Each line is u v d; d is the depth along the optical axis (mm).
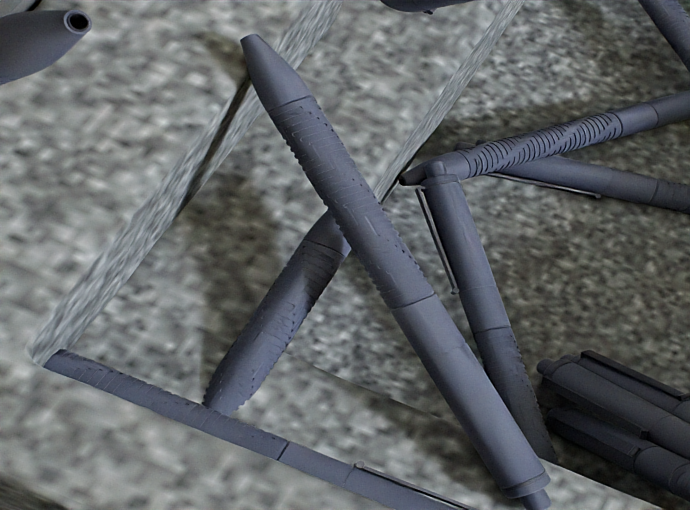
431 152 470
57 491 269
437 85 390
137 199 304
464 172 441
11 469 270
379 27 395
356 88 383
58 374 281
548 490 335
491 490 332
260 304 336
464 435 338
